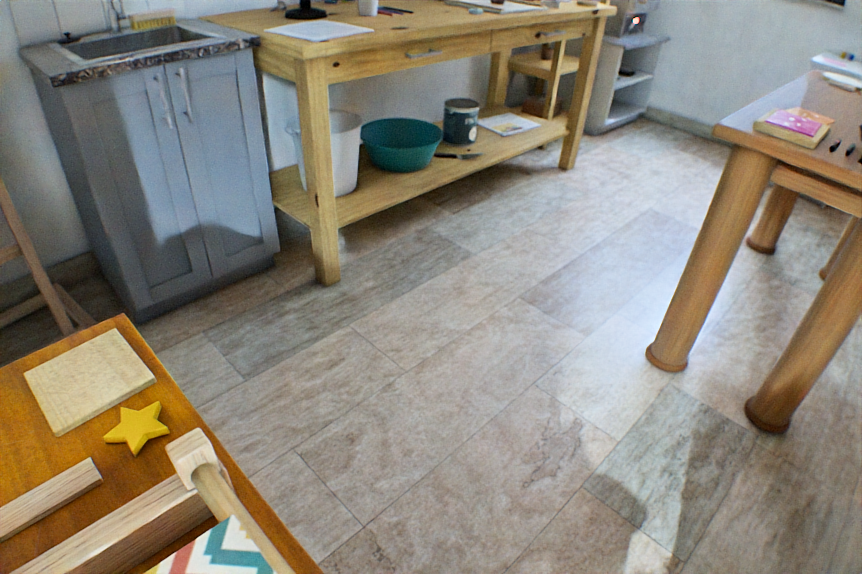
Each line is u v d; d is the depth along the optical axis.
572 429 1.444
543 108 3.087
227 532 0.372
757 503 1.260
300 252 2.104
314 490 1.263
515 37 2.043
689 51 3.288
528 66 2.916
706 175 2.933
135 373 0.578
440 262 2.087
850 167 1.030
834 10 2.571
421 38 1.635
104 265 1.764
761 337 1.791
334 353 1.647
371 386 1.542
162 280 1.639
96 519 0.445
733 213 1.287
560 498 1.271
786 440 1.423
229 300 1.839
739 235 1.320
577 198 2.598
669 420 1.479
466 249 2.173
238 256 1.801
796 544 1.164
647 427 1.457
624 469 1.343
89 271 1.903
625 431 1.443
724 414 1.501
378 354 1.651
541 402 1.519
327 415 1.449
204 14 1.772
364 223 2.312
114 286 1.811
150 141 1.405
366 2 1.734
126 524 0.394
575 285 1.997
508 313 1.843
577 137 2.760
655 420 1.478
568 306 1.890
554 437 1.420
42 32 1.433
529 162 2.937
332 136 1.851
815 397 1.561
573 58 3.117
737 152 1.224
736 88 3.173
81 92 1.208
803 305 1.957
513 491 1.283
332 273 1.906
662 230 2.376
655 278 2.058
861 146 1.160
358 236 2.221
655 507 1.254
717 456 1.379
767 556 1.143
